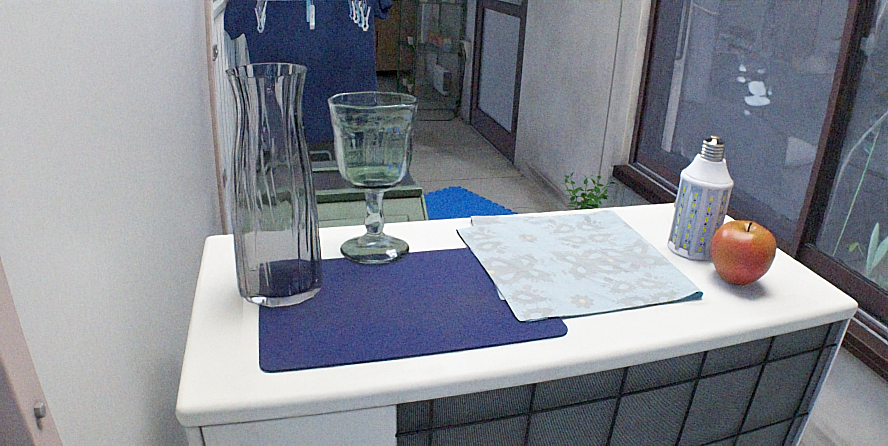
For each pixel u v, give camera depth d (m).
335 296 0.549
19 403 0.248
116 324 0.456
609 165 2.537
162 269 0.657
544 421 0.520
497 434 0.510
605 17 2.463
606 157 2.557
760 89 1.677
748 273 0.580
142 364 0.525
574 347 0.501
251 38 1.903
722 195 0.633
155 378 0.570
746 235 0.580
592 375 0.514
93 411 0.375
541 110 3.163
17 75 0.288
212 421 0.411
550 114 3.061
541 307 0.545
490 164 3.598
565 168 2.942
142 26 0.595
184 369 0.442
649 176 2.259
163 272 0.661
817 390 0.640
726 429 0.614
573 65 2.778
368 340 0.490
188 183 0.885
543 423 0.521
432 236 0.682
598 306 0.556
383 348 0.481
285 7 1.930
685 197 0.647
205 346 0.469
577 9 2.691
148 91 0.626
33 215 0.307
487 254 0.635
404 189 1.159
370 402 0.444
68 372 0.339
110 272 0.453
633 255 0.653
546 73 3.069
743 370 0.579
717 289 0.602
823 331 0.599
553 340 0.509
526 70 3.313
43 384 0.298
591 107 2.648
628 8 2.289
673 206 0.807
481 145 3.937
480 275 0.600
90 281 0.401
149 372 0.548
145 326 0.553
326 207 1.120
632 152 2.363
